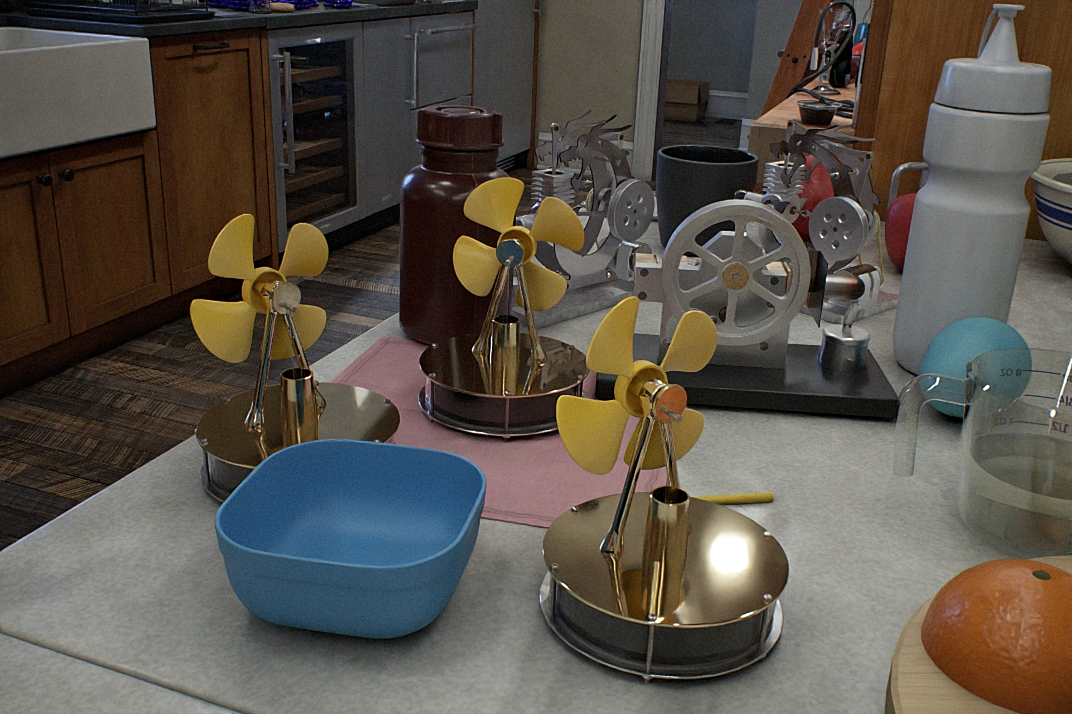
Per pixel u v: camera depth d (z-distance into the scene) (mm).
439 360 615
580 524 450
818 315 625
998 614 373
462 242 627
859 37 2526
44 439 2572
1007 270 663
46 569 453
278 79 3570
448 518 474
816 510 528
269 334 517
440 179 675
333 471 481
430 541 471
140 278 3116
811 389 633
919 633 405
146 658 401
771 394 629
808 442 601
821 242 810
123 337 3201
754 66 6488
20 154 2590
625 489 425
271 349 520
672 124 7556
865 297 804
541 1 5473
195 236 3316
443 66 4684
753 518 518
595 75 5618
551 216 602
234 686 388
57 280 2809
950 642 381
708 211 607
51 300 2801
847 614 446
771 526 511
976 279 660
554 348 641
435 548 467
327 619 398
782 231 607
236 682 390
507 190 608
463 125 669
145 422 2682
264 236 3644
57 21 3017
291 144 3603
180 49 3102
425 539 472
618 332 410
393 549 468
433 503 477
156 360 3067
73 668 394
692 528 450
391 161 4389
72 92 2706
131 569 455
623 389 419
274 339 538
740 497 530
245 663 400
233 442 509
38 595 435
